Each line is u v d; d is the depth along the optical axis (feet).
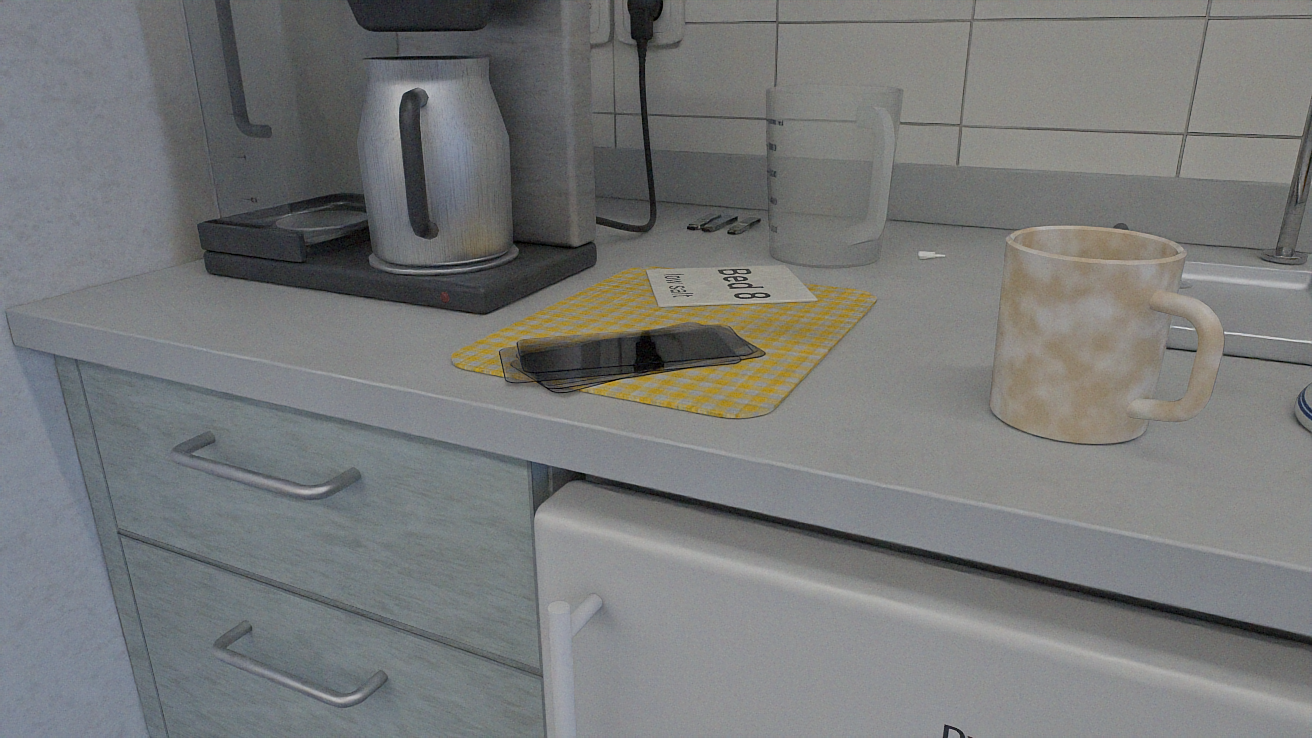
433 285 2.223
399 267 2.295
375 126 2.195
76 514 2.538
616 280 2.453
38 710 2.522
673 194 3.554
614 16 3.467
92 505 2.562
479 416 1.690
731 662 1.611
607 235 3.026
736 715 1.645
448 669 2.096
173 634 2.584
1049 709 1.370
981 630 1.384
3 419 2.327
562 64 2.356
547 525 1.705
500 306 2.240
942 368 1.831
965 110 3.029
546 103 2.413
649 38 3.341
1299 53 2.595
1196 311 1.338
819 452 1.476
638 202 3.590
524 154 2.493
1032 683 1.369
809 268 2.593
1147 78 2.775
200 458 2.068
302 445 2.073
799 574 1.508
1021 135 2.978
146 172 2.576
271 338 2.045
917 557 1.541
